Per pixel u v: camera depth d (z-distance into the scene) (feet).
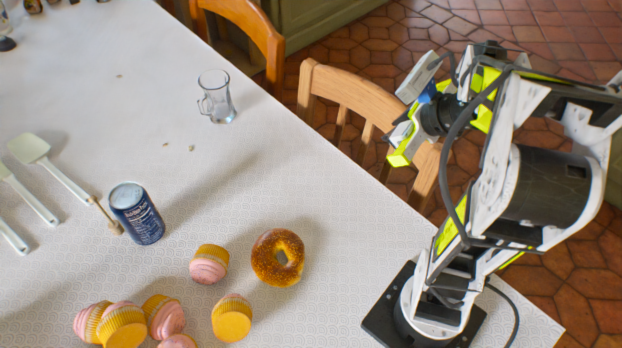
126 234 2.383
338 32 7.970
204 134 2.867
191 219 2.444
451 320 1.743
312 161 2.718
